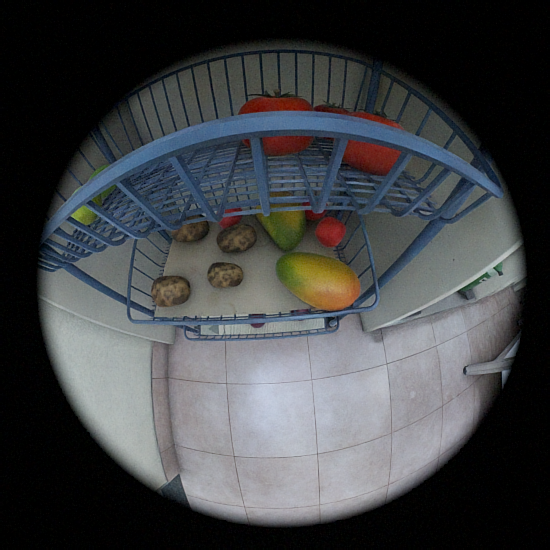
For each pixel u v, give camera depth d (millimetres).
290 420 461
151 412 366
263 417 468
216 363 552
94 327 251
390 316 414
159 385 451
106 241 70
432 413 399
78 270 134
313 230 377
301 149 109
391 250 392
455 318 576
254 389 513
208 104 301
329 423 449
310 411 474
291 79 258
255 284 321
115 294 215
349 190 96
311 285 231
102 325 276
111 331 310
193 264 345
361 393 490
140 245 428
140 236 79
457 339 529
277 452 403
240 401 493
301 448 409
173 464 316
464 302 549
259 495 299
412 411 425
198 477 322
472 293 522
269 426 452
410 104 156
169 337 553
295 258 253
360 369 530
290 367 547
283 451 405
